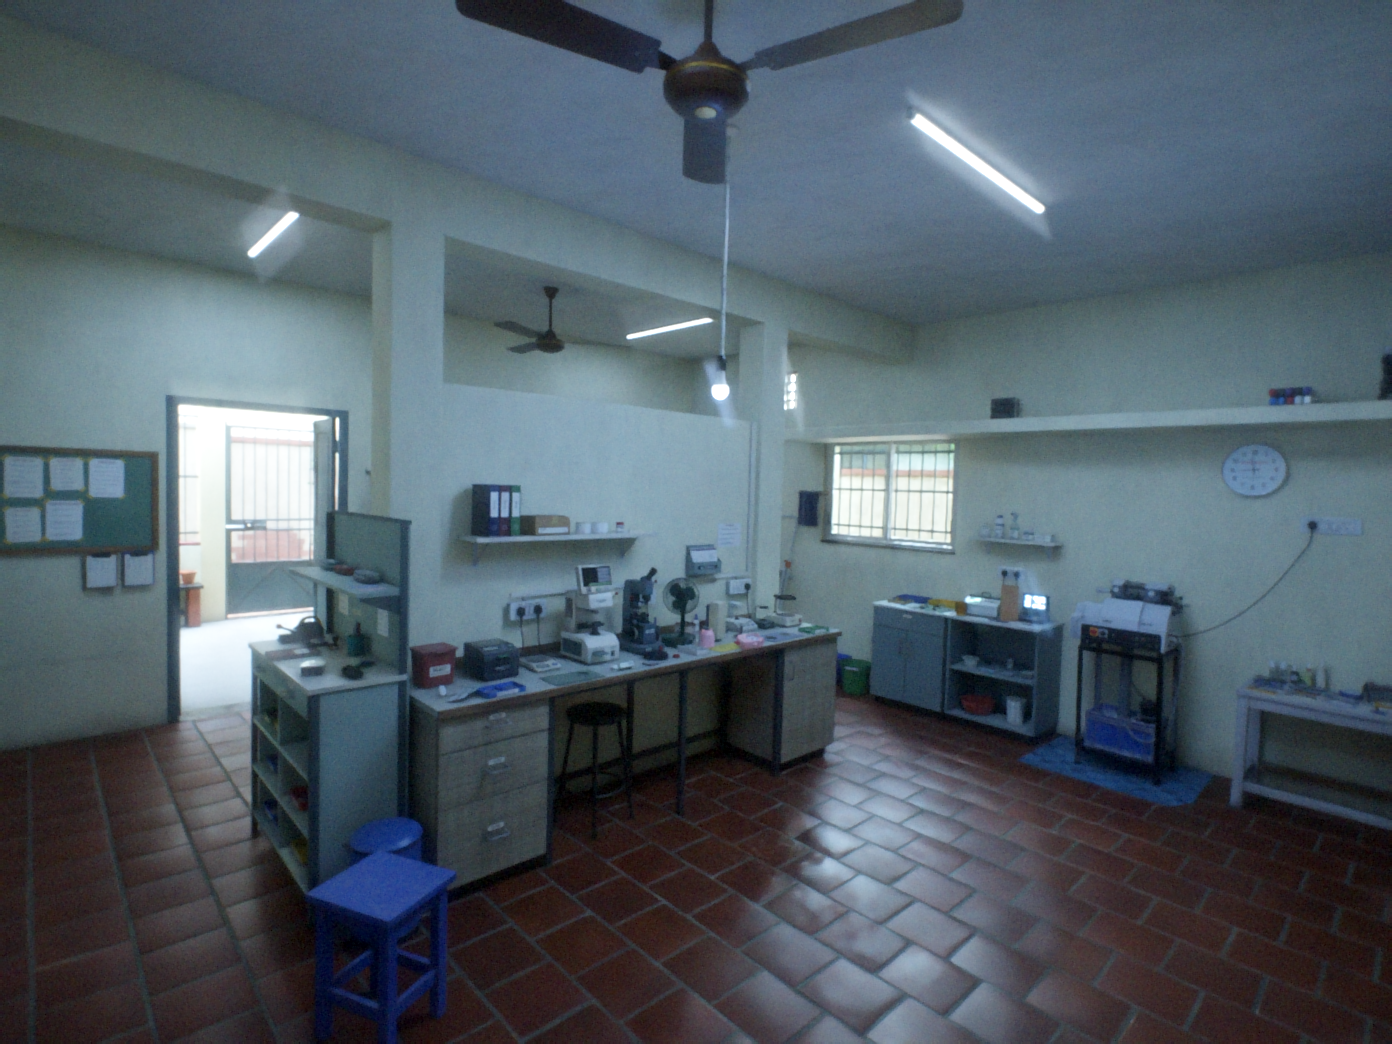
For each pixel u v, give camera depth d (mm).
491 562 3421
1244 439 4267
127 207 3726
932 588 5748
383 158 2940
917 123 2570
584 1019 2229
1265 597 4203
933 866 3204
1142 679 4671
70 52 2273
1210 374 4386
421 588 3148
